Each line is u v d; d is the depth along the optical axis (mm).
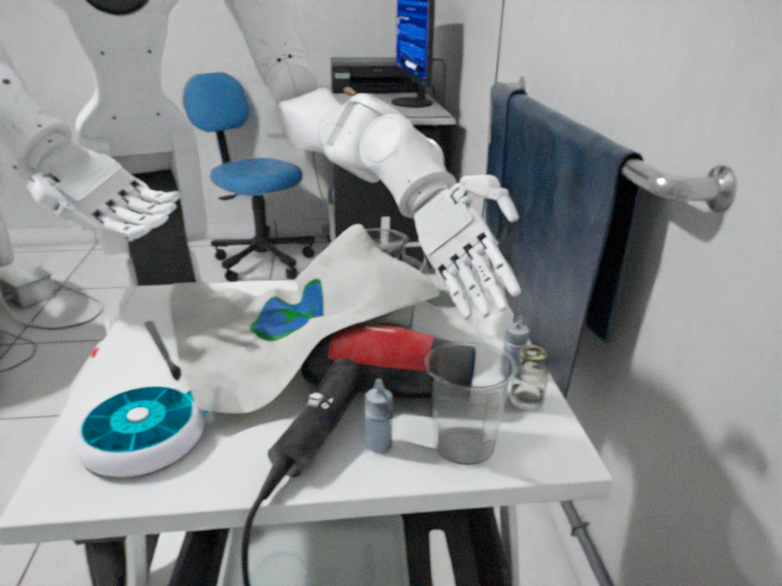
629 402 1114
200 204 1213
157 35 1046
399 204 758
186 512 504
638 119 1040
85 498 516
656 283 1005
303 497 519
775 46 722
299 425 544
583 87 1251
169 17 2711
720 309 844
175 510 505
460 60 2318
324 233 3238
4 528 489
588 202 1023
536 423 610
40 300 2531
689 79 892
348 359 610
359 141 810
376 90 2652
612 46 1121
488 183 681
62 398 1957
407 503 526
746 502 808
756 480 787
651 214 1012
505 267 675
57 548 1439
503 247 1528
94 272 2806
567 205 1115
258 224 2794
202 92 2686
